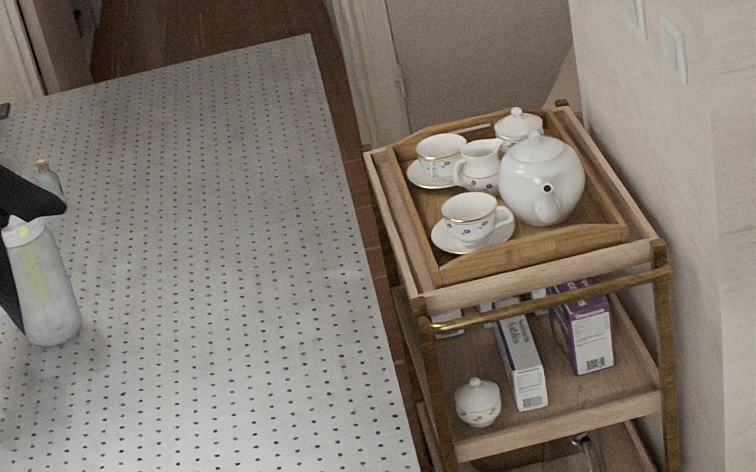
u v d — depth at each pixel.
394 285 2.574
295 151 2.300
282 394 1.711
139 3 5.782
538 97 4.103
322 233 2.043
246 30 5.228
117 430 1.708
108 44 5.409
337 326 1.821
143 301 1.974
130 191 2.290
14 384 1.843
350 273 1.930
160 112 2.557
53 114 2.658
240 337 1.841
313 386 1.714
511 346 2.232
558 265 1.990
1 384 1.849
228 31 5.258
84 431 1.718
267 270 1.980
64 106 2.683
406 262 2.072
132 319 1.933
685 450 2.308
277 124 2.408
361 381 1.704
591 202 2.155
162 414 1.720
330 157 2.256
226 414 1.696
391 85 4.003
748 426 2.018
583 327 2.219
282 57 2.676
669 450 2.185
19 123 2.655
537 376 2.184
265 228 2.089
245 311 1.896
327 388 1.705
